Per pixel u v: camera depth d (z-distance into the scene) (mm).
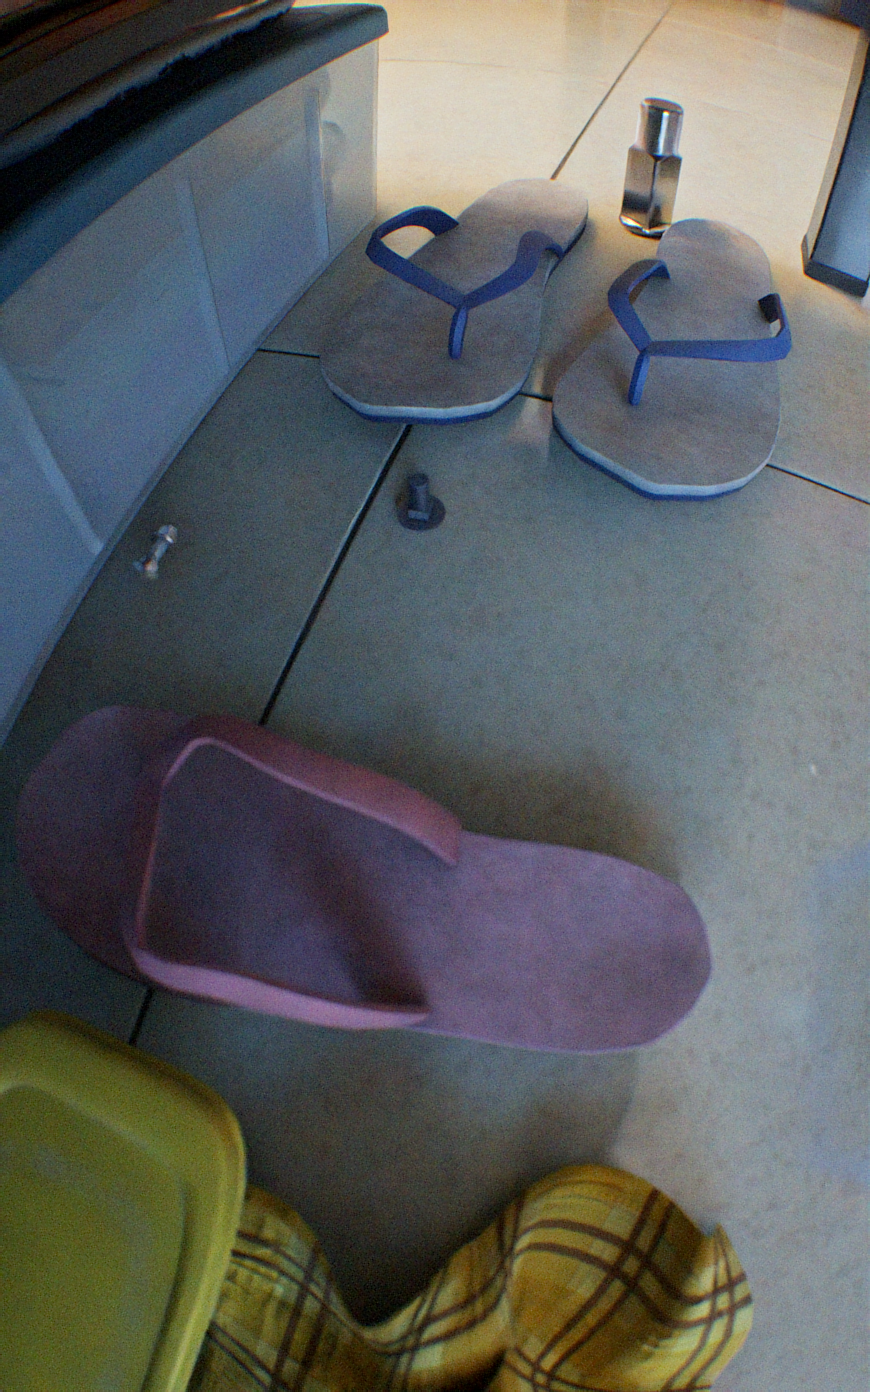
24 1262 148
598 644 275
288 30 242
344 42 253
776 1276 178
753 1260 182
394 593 287
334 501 307
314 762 210
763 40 770
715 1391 159
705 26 778
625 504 302
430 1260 190
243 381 344
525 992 212
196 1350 147
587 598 284
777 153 486
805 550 292
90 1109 170
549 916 221
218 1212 159
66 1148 165
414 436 321
